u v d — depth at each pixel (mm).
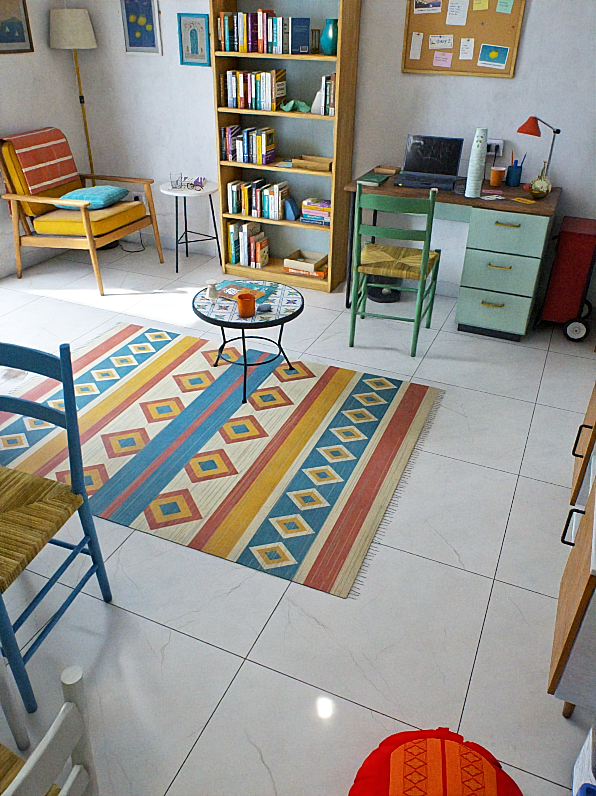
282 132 4057
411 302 4042
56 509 1665
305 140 4022
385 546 2208
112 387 3085
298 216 4111
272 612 1960
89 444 2684
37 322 3707
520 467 2601
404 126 3761
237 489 2450
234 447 2682
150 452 2643
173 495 2414
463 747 1467
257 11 3766
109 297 4037
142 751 1588
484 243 3349
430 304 3583
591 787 1268
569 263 3418
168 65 4172
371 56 3651
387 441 2736
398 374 3245
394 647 1859
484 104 3534
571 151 3472
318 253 4309
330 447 2692
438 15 3411
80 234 3982
